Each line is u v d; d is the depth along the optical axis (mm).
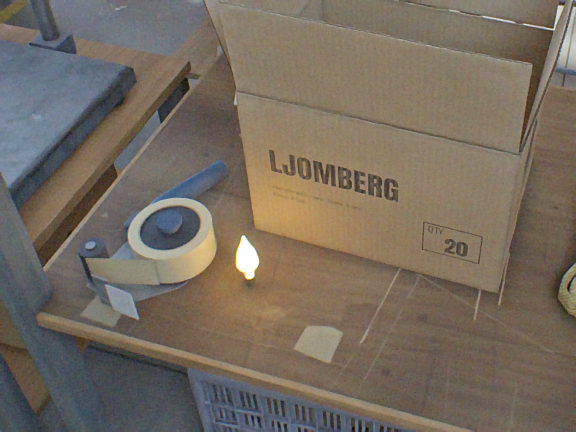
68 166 1252
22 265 863
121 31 2365
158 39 2337
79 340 1375
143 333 890
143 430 1367
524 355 882
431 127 809
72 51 1447
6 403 1169
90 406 1068
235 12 779
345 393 839
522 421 820
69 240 997
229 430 1258
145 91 1414
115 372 1455
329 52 777
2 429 1224
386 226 934
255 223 1013
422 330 905
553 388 850
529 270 980
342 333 898
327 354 875
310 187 932
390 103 802
